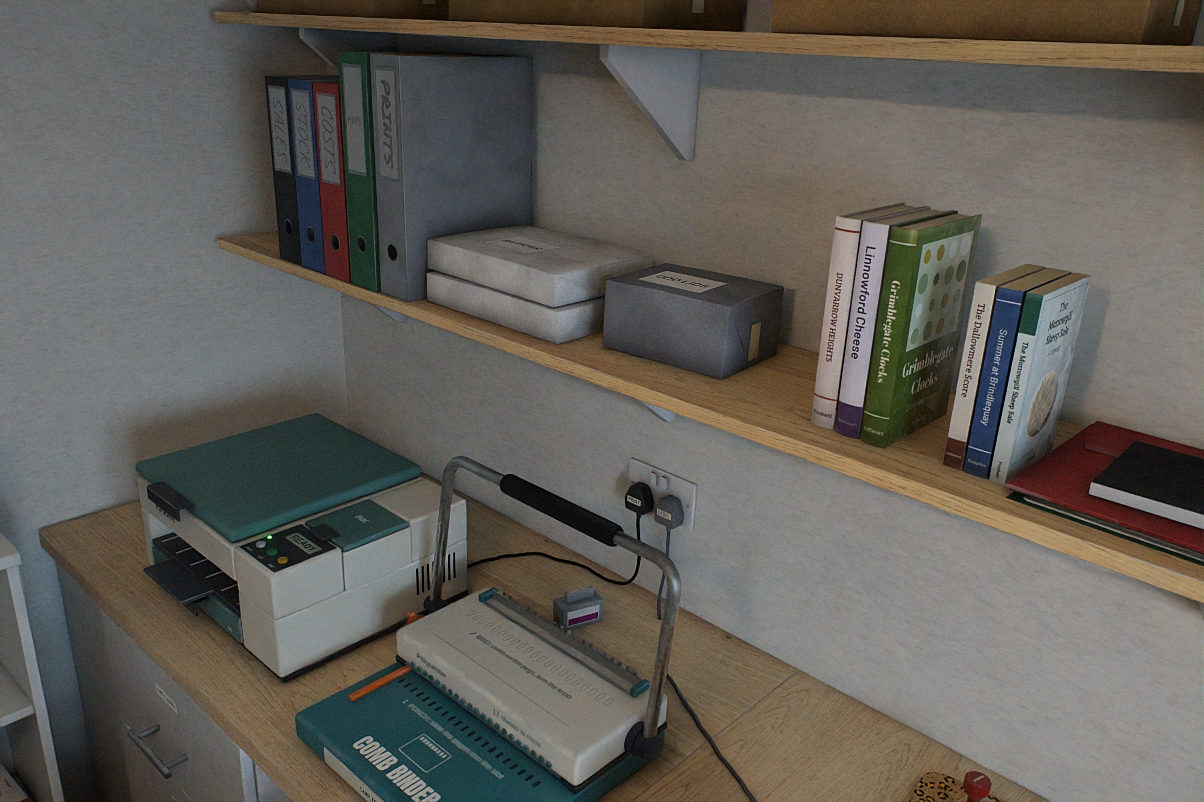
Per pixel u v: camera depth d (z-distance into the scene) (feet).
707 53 4.568
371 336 7.175
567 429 5.899
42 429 6.049
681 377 4.133
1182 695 3.772
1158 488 3.018
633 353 4.375
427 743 4.232
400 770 4.078
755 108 4.459
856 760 4.443
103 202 5.944
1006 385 3.171
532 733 4.093
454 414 6.681
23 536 6.144
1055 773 4.217
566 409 5.861
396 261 5.067
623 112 5.005
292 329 7.120
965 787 4.058
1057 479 3.166
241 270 6.708
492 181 5.271
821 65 4.184
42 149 5.629
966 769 4.416
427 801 3.922
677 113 4.572
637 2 3.836
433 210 5.038
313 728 4.306
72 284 5.944
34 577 6.264
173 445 6.698
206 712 4.750
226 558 4.889
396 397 7.138
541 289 4.500
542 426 6.056
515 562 5.962
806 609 4.948
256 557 4.715
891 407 3.440
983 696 4.367
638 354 4.358
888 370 3.397
